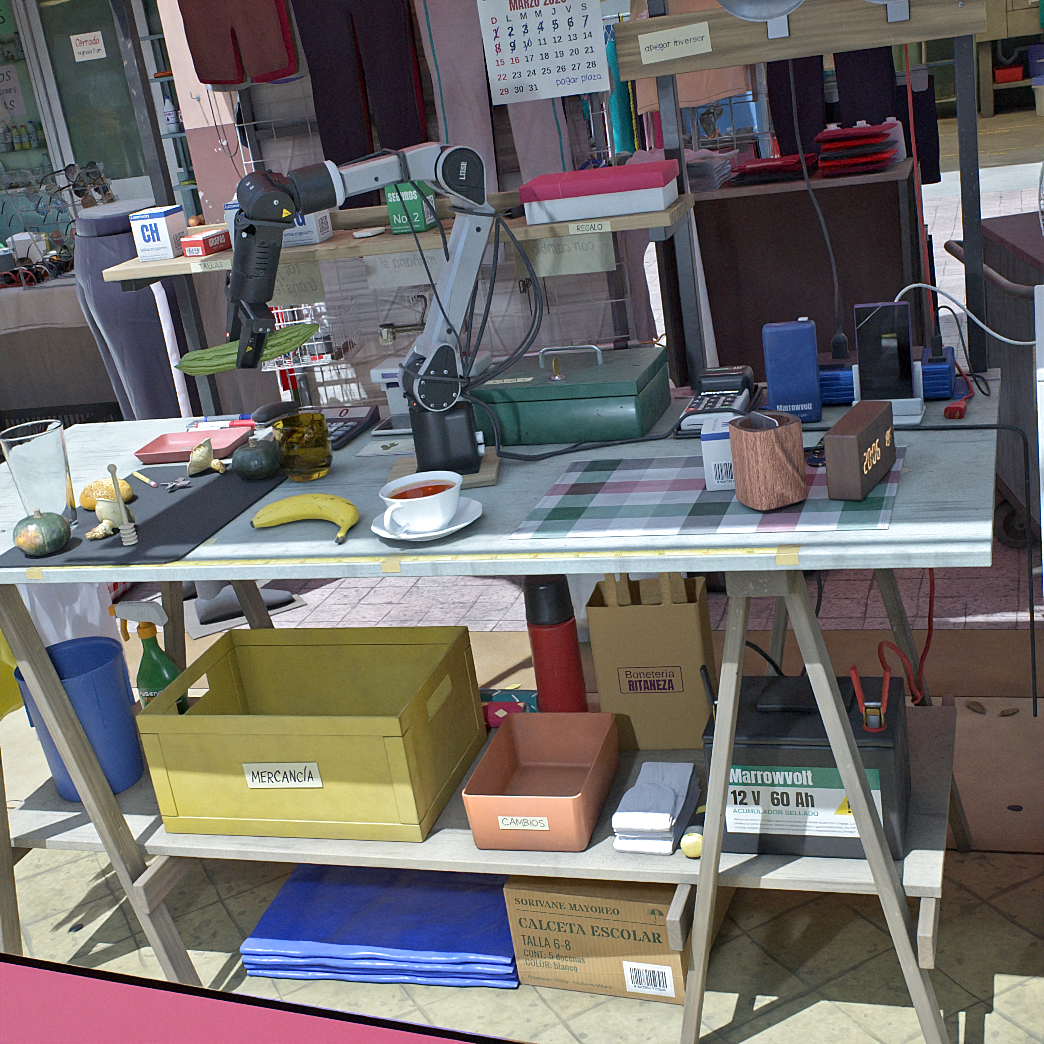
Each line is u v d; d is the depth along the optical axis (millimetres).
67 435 2599
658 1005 2087
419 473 1863
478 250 1949
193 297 2481
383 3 3679
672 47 2064
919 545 1556
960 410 1933
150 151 2393
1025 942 2098
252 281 1884
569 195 2057
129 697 2377
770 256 3809
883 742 1814
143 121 2378
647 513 1771
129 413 3678
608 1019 2075
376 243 2151
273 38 3701
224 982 2291
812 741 1843
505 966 2166
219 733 2115
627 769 2190
